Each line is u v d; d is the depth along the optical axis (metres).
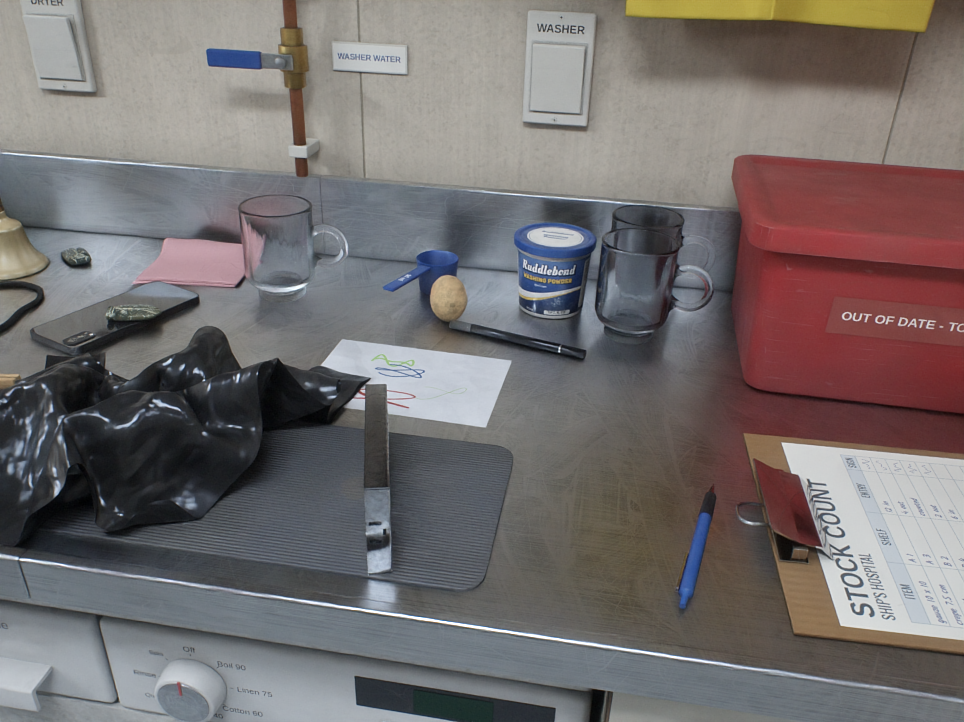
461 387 0.777
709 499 0.624
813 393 0.777
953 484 0.660
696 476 0.665
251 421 0.614
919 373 0.748
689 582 0.545
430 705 0.614
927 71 0.874
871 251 0.685
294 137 0.980
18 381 0.696
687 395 0.778
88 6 0.989
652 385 0.792
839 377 0.764
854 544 0.592
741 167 0.854
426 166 1.012
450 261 0.977
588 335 0.883
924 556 0.583
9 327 0.856
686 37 0.897
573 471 0.665
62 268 0.997
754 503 0.628
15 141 1.088
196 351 0.675
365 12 0.940
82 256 1.006
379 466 0.538
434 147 0.999
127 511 0.581
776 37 0.882
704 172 0.960
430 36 0.940
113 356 0.809
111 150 1.071
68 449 0.539
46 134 1.076
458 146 0.994
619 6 0.893
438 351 0.839
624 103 0.939
